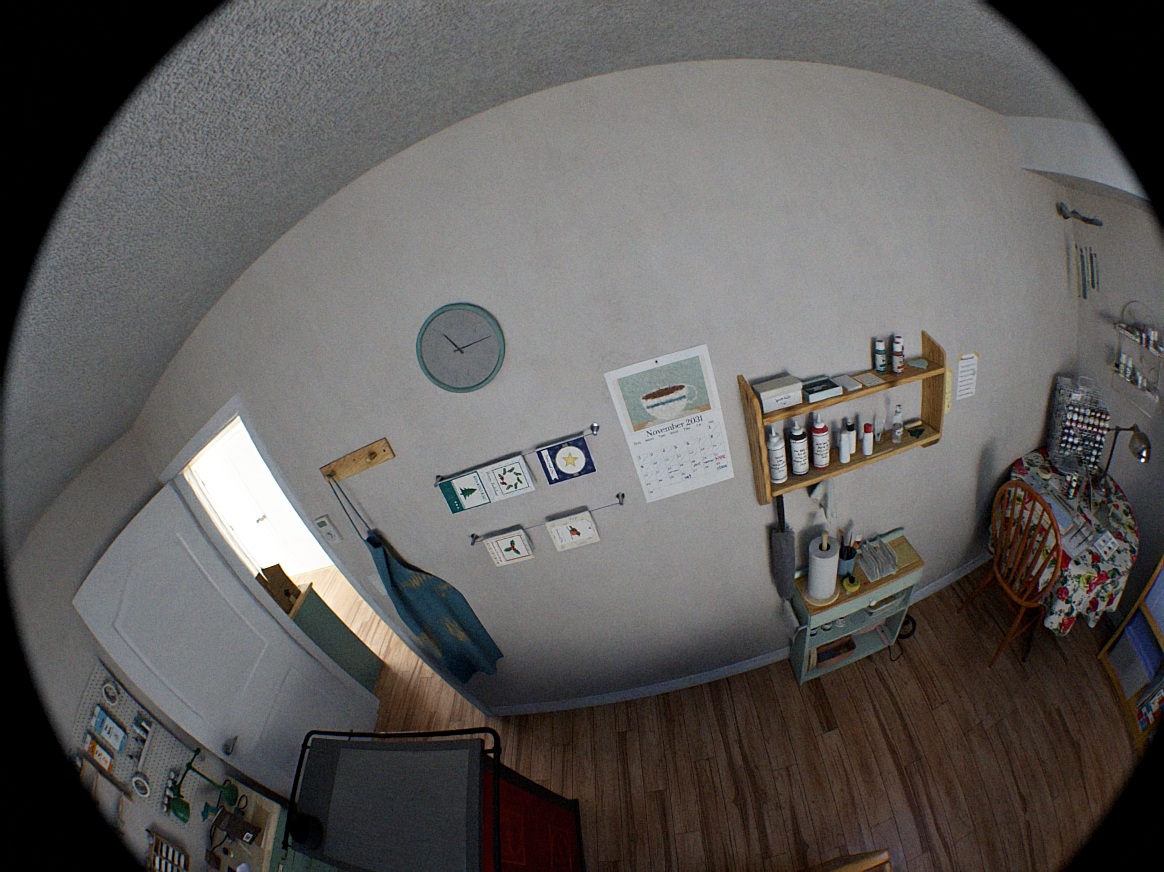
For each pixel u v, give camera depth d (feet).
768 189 2.583
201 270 1.753
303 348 3.079
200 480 11.076
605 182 2.587
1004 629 4.047
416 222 2.635
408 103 1.540
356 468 3.744
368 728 6.490
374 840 2.348
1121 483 2.266
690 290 3.075
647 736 5.543
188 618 3.458
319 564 13.434
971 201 2.275
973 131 1.711
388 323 3.071
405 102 1.508
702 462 3.902
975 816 1.966
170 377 2.911
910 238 2.670
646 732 5.613
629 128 2.329
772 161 2.438
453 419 3.589
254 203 1.547
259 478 11.258
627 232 2.816
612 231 2.808
